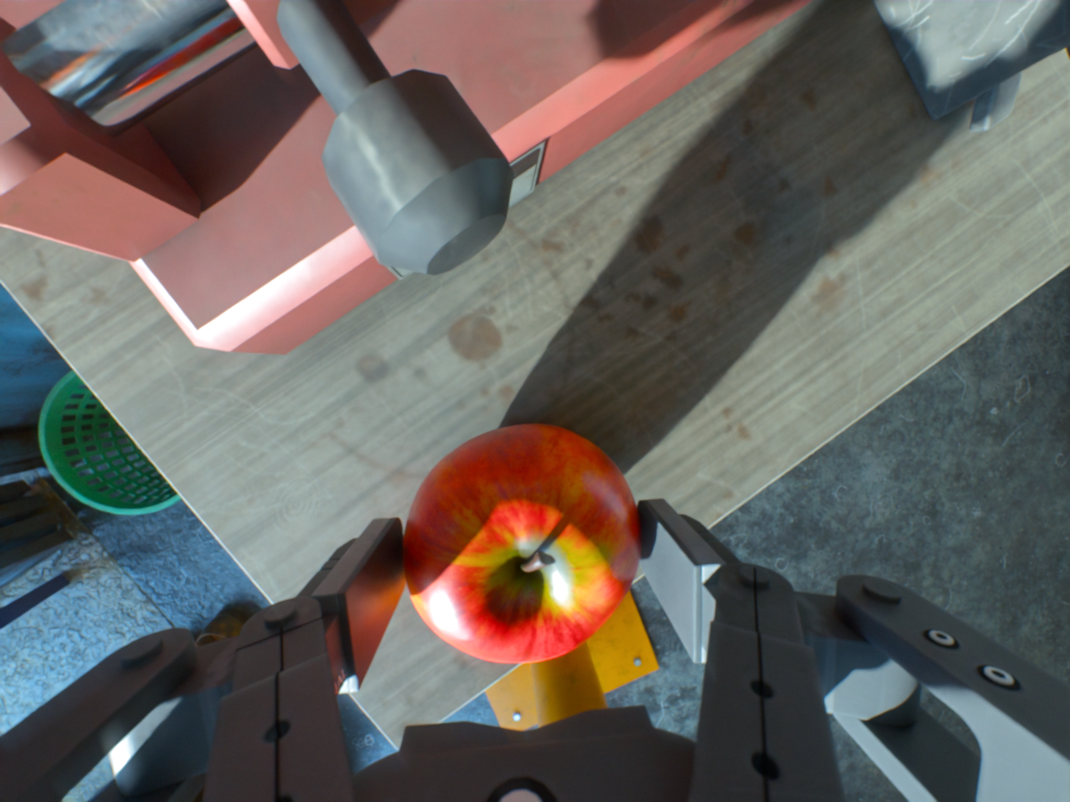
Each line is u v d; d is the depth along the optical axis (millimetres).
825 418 158
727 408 154
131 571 893
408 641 149
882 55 149
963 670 50
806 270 153
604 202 143
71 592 884
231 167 94
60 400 619
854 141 151
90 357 131
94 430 675
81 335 130
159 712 58
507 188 68
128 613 900
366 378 140
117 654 61
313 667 51
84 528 877
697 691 1056
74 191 69
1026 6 119
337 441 141
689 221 147
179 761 60
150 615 905
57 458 623
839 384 158
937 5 134
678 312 149
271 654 60
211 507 138
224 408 136
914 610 61
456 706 153
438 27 96
